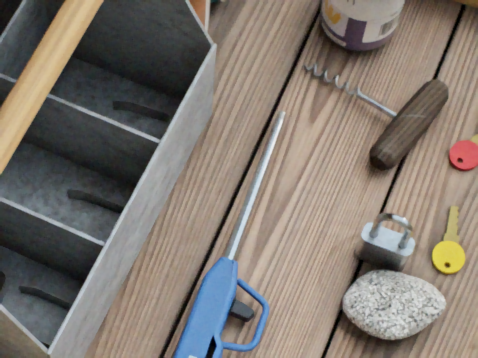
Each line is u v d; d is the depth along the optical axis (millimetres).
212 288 875
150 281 903
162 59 915
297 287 900
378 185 933
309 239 916
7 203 825
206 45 869
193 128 913
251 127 954
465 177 934
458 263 902
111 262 835
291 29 989
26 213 824
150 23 877
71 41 763
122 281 899
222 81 970
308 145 947
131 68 949
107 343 884
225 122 956
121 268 875
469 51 979
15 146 740
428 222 920
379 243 876
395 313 855
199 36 863
